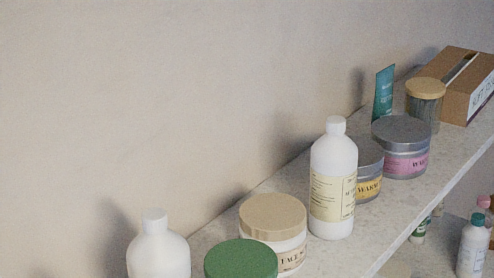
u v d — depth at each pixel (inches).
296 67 46.81
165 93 36.87
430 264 61.85
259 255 35.37
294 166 49.00
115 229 36.79
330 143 39.05
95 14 31.47
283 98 46.62
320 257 40.33
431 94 50.09
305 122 50.00
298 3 44.73
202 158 41.21
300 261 38.88
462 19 69.85
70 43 30.80
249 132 44.48
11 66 28.67
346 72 52.89
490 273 60.62
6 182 30.17
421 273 60.84
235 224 43.29
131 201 37.18
